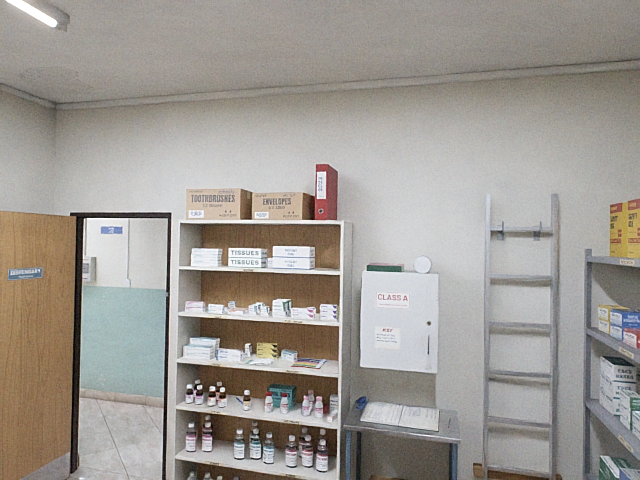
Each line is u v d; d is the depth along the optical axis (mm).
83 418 4483
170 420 3167
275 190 2997
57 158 3457
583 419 2455
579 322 2520
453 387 2686
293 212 2651
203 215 2794
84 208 3385
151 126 3249
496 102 2653
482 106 2672
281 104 2997
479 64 2540
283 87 2948
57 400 3242
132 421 4430
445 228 2714
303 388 2898
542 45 2286
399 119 2796
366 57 2472
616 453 2463
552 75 2570
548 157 2576
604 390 2320
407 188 2776
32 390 3041
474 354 2659
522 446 2584
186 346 2849
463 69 2617
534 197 2591
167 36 2260
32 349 3037
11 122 3096
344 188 2877
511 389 2604
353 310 2849
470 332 2667
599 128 2512
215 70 2699
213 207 2779
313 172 2932
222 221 2754
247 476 2986
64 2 1951
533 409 2573
